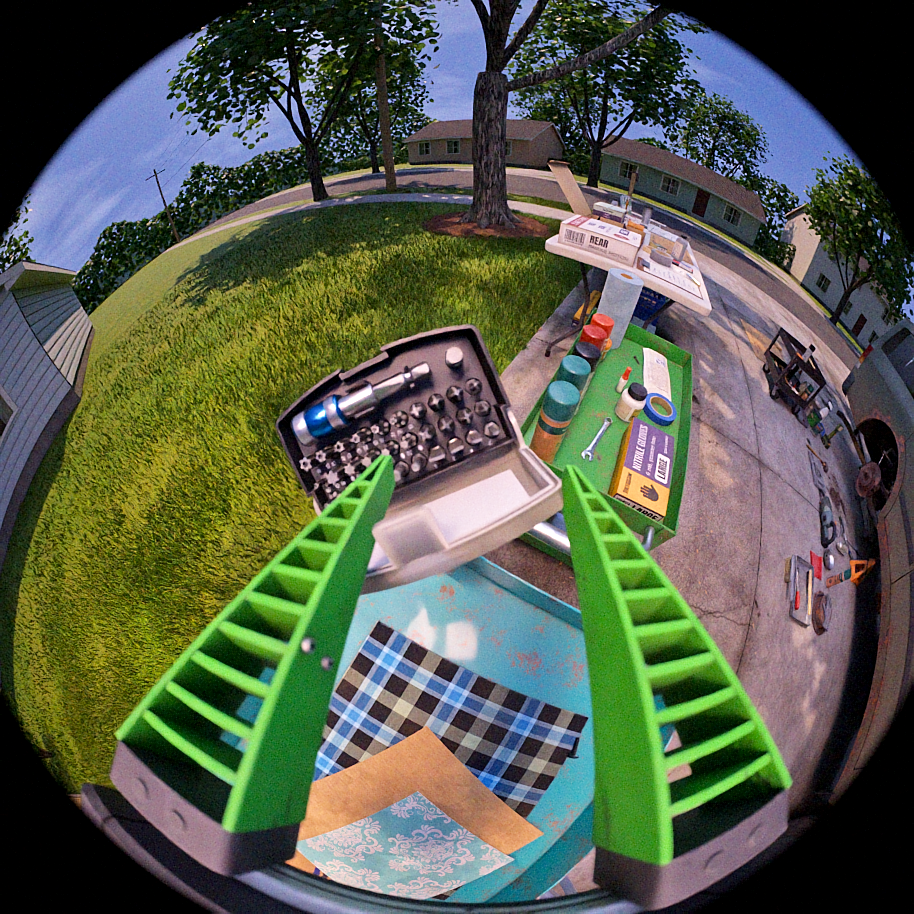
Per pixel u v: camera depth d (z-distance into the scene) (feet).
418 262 8.049
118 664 2.132
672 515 1.832
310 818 0.529
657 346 2.973
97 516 3.715
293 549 0.223
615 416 2.498
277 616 0.181
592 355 1.951
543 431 1.905
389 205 14.876
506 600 1.086
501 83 4.926
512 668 0.946
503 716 0.841
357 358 5.436
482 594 1.102
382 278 7.622
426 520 0.294
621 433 2.396
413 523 0.294
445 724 0.830
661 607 0.188
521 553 3.602
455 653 0.984
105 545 3.365
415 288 7.063
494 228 10.358
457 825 0.569
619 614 0.173
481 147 7.734
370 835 0.515
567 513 0.323
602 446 2.326
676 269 3.287
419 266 8.048
